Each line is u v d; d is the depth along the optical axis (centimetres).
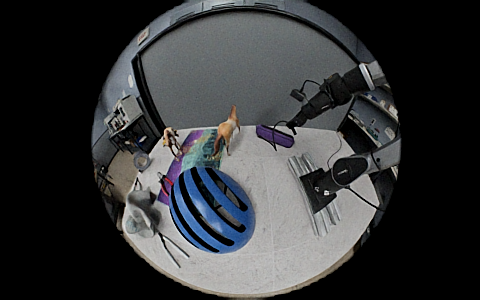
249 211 13.5
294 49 18.4
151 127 127.3
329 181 13.2
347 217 9.5
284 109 41.6
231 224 10.4
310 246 8.3
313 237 10.3
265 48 20.2
